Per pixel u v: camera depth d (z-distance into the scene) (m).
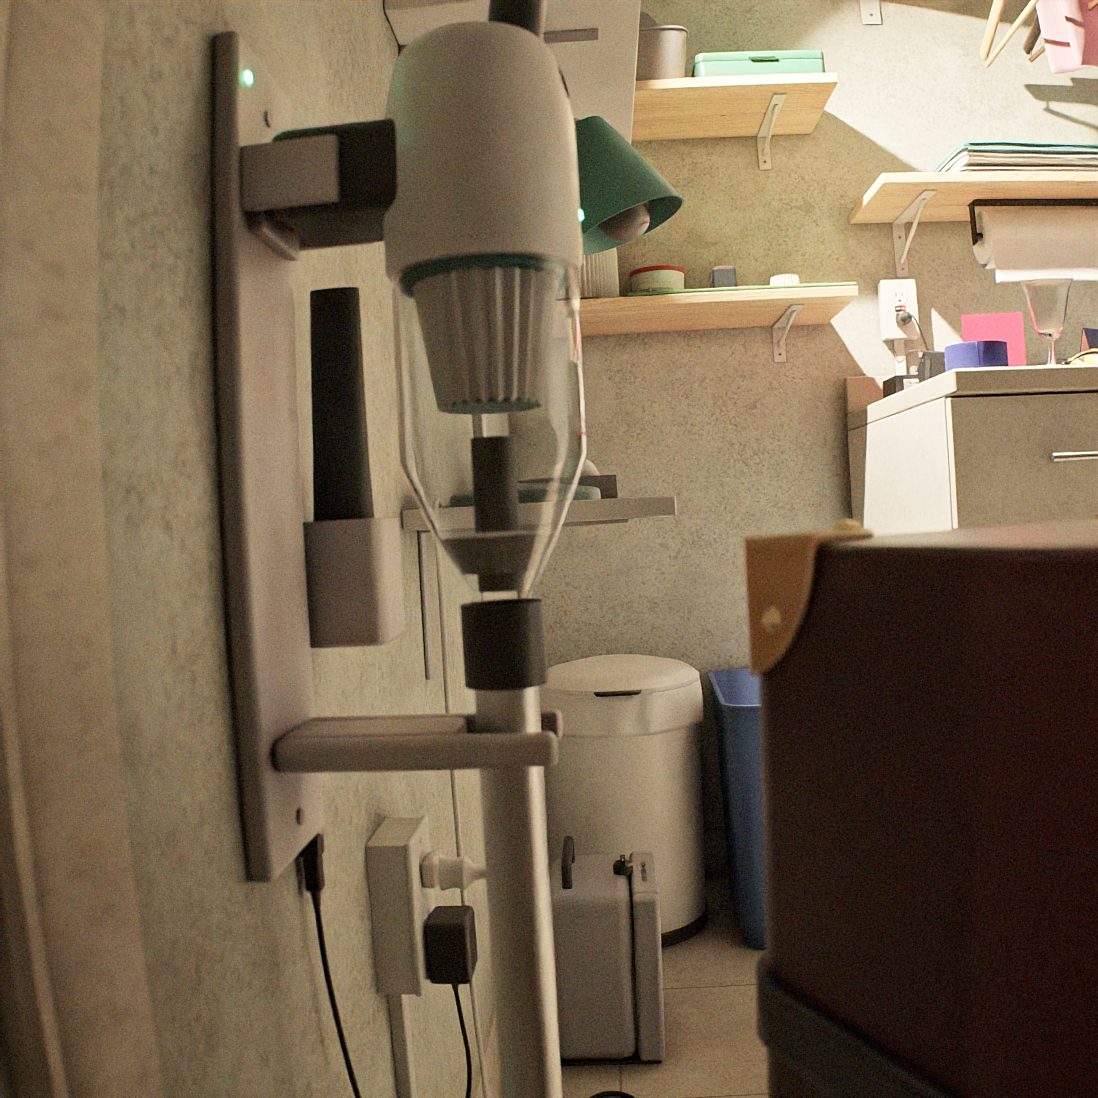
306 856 0.519
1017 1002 0.234
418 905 0.674
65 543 0.283
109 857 0.292
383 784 0.734
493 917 0.474
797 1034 0.321
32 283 0.271
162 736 0.371
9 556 0.261
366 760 0.454
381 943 0.667
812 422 1.900
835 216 1.893
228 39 0.442
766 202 1.901
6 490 0.261
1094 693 0.213
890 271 1.888
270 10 0.533
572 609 1.932
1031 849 0.231
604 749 1.591
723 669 1.915
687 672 1.665
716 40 1.902
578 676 1.635
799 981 0.326
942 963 0.260
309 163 0.445
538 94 0.444
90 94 0.296
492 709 0.468
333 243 0.507
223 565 0.447
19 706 0.261
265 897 0.468
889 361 1.890
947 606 0.257
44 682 0.270
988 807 0.244
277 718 0.469
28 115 0.267
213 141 0.444
